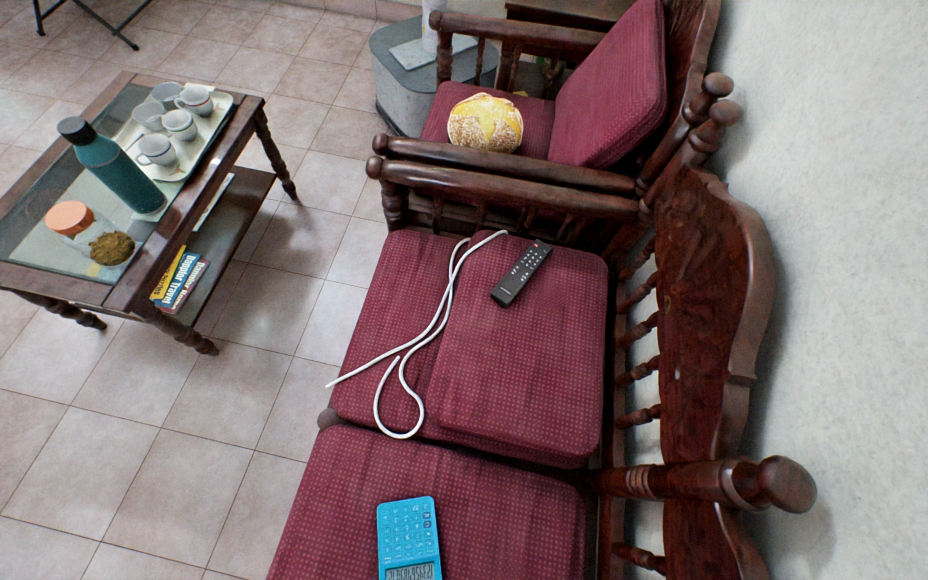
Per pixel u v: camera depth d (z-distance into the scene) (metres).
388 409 0.772
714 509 0.424
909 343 0.325
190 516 1.064
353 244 1.481
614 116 0.801
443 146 0.864
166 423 1.166
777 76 0.562
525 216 1.001
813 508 0.376
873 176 0.387
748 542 0.397
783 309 0.462
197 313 1.168
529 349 0.765
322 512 0.686
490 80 1.566
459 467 0.731
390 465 0.726
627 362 0.852
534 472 0.746
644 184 0.808
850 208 0.404
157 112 1.110
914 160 0.352
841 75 0.451
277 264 1.426
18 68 1.821
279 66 1.921
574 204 0.805
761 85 0.594
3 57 1.850
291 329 1.317
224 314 1.329
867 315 0.364
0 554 1.006
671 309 0.603
